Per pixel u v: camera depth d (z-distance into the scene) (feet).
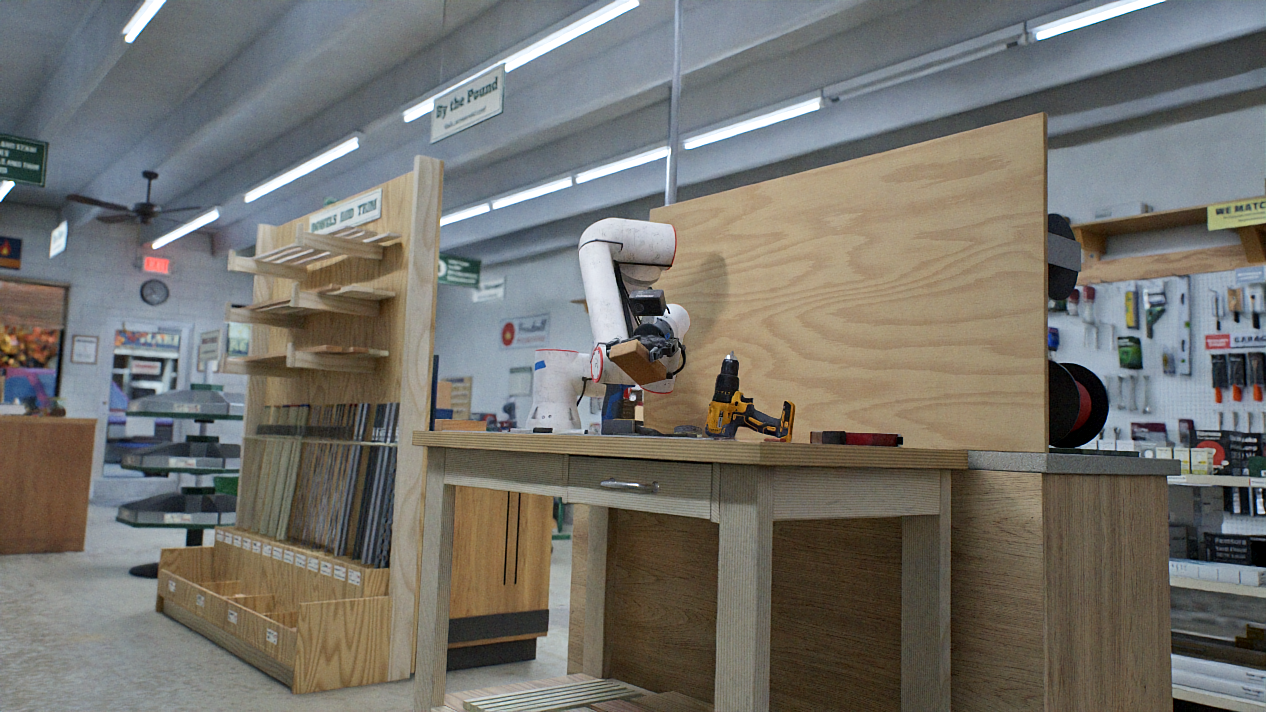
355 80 21.933
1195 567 10.874
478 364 41.245
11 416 21.356
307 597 12.695
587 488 6.338
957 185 6.626
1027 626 5.969
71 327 36.486
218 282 39.916
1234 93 18.280
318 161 24.482
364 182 28.533
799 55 19.207
